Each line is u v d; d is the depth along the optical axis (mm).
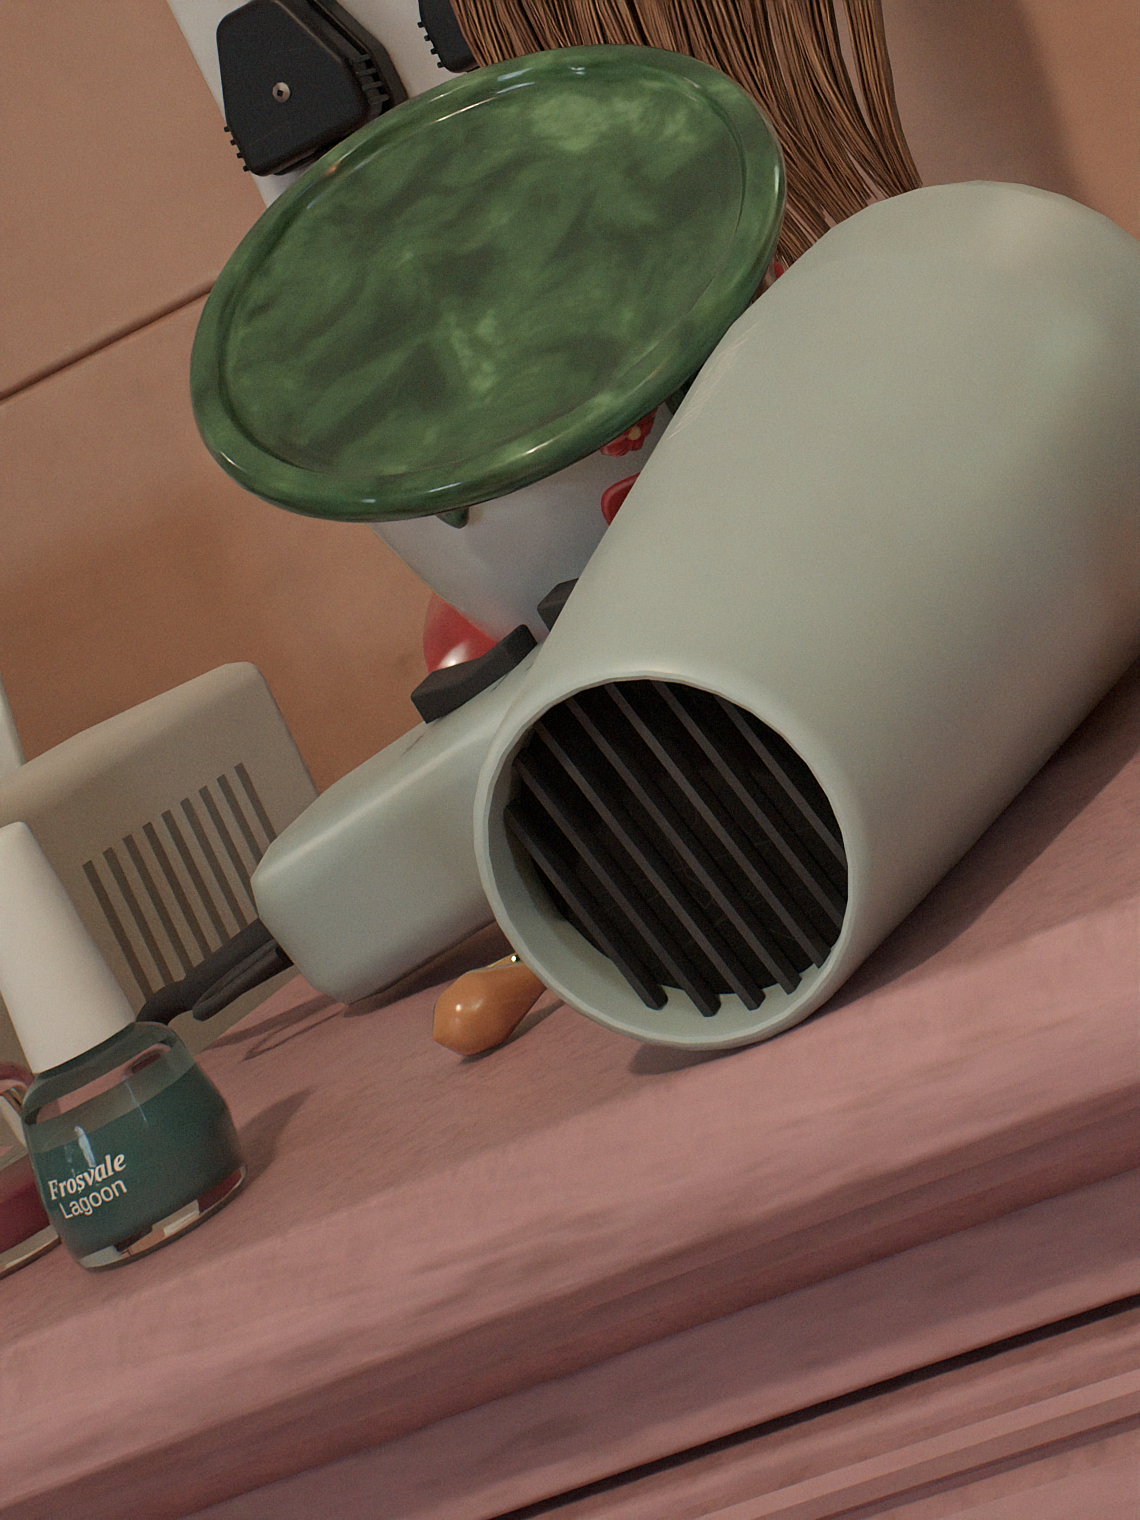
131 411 1120
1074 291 586
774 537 491
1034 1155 458
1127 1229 470
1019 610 515
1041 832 516
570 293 639
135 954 893
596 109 679
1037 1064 447
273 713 984
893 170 823
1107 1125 454
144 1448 504
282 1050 656
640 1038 476
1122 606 556
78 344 1123
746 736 466
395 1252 489
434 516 631
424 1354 487
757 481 506
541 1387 506
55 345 1126
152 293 1110
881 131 822
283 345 657
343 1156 534
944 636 494
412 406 630
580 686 465
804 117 826
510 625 659
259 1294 499
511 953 637
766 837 476
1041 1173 461
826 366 542
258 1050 670
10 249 1126
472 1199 486
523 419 616
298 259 676
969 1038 453
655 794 474
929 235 592
